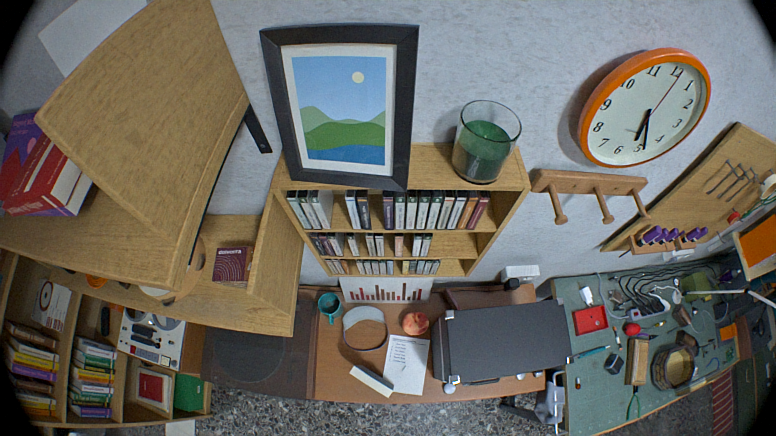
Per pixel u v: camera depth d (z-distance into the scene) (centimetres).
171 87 19.3
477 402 154.6
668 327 88.5
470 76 32.5
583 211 61.0
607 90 27.2
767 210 52.7
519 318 69.1
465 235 65.5
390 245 64.4
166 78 18.4
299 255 58.2
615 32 23.5
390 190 38.1
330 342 98.9
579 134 35.2
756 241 56.0
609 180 44.6
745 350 66.4
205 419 142.1
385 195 41.6
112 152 13.8
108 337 89.5
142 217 17.5
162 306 50.8
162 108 18.7
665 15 19.1
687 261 108.8
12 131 22.0
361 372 74.2
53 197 16.7
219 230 60.7
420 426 148.1
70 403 51.1
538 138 41.3
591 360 86.7
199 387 141.8
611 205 58.3
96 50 10.4
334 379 92.0
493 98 35.3
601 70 28.7
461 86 34.0
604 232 71.6
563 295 100.8
